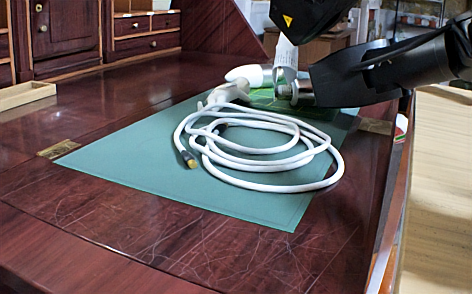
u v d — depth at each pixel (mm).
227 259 274
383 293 1290
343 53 504
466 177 349
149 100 640
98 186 362
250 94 688
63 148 439
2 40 623
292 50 534
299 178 397
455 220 276
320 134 505
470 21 386
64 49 768
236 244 291
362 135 529
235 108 578
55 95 656
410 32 4927
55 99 632
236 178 391
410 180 342
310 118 583
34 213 310
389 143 506
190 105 619
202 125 533
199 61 993
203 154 427
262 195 361
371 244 294
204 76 826
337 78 513
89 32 819
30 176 371
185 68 901
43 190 347
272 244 293
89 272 250
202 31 1132
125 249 277
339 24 2195
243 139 491
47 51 727
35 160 406
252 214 330
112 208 328
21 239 275
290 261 274
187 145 465
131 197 347
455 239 252
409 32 4933
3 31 620
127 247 279
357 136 525
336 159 442
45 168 390
